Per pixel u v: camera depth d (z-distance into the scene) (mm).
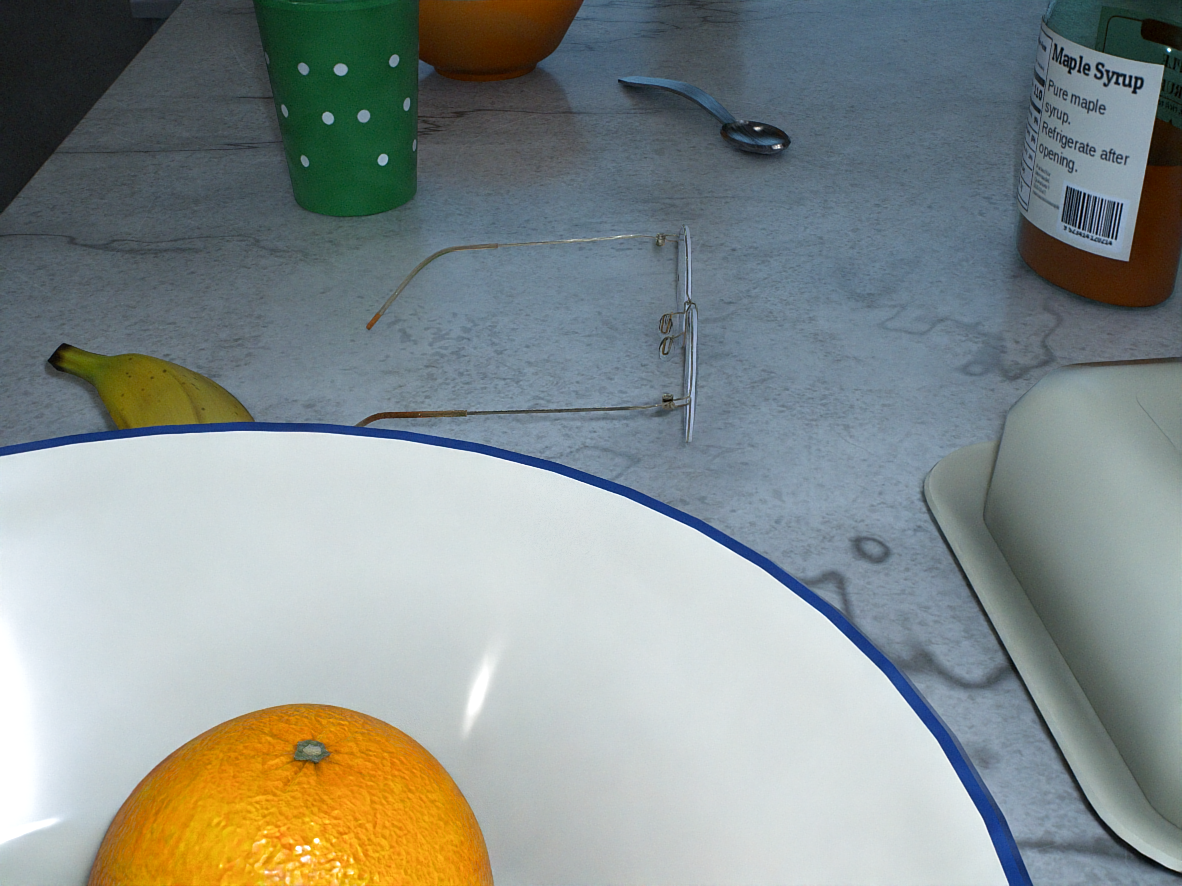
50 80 2253
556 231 682
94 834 342
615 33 947
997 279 633
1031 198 620
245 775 267
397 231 684
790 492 495
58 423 540
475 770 337
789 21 965
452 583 348
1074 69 577
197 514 357
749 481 501
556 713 331
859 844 272
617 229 683
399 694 347
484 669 341
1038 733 395
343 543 355
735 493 495
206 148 780
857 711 282
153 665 352
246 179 742
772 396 550
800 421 535
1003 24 953
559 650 334
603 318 606
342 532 355
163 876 257
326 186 690
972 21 960
